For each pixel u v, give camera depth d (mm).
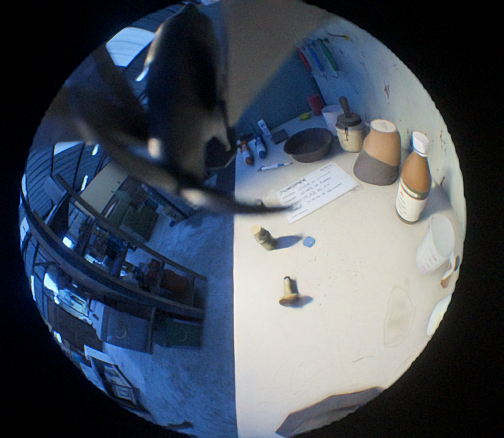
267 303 279
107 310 649
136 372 1158
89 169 3637
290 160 502
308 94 614
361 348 127
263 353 214
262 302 286
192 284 1488
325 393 99
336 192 326
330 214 310
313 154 393
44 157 889
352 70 232
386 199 235
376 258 200
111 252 1089
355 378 90
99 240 4084
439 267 83
